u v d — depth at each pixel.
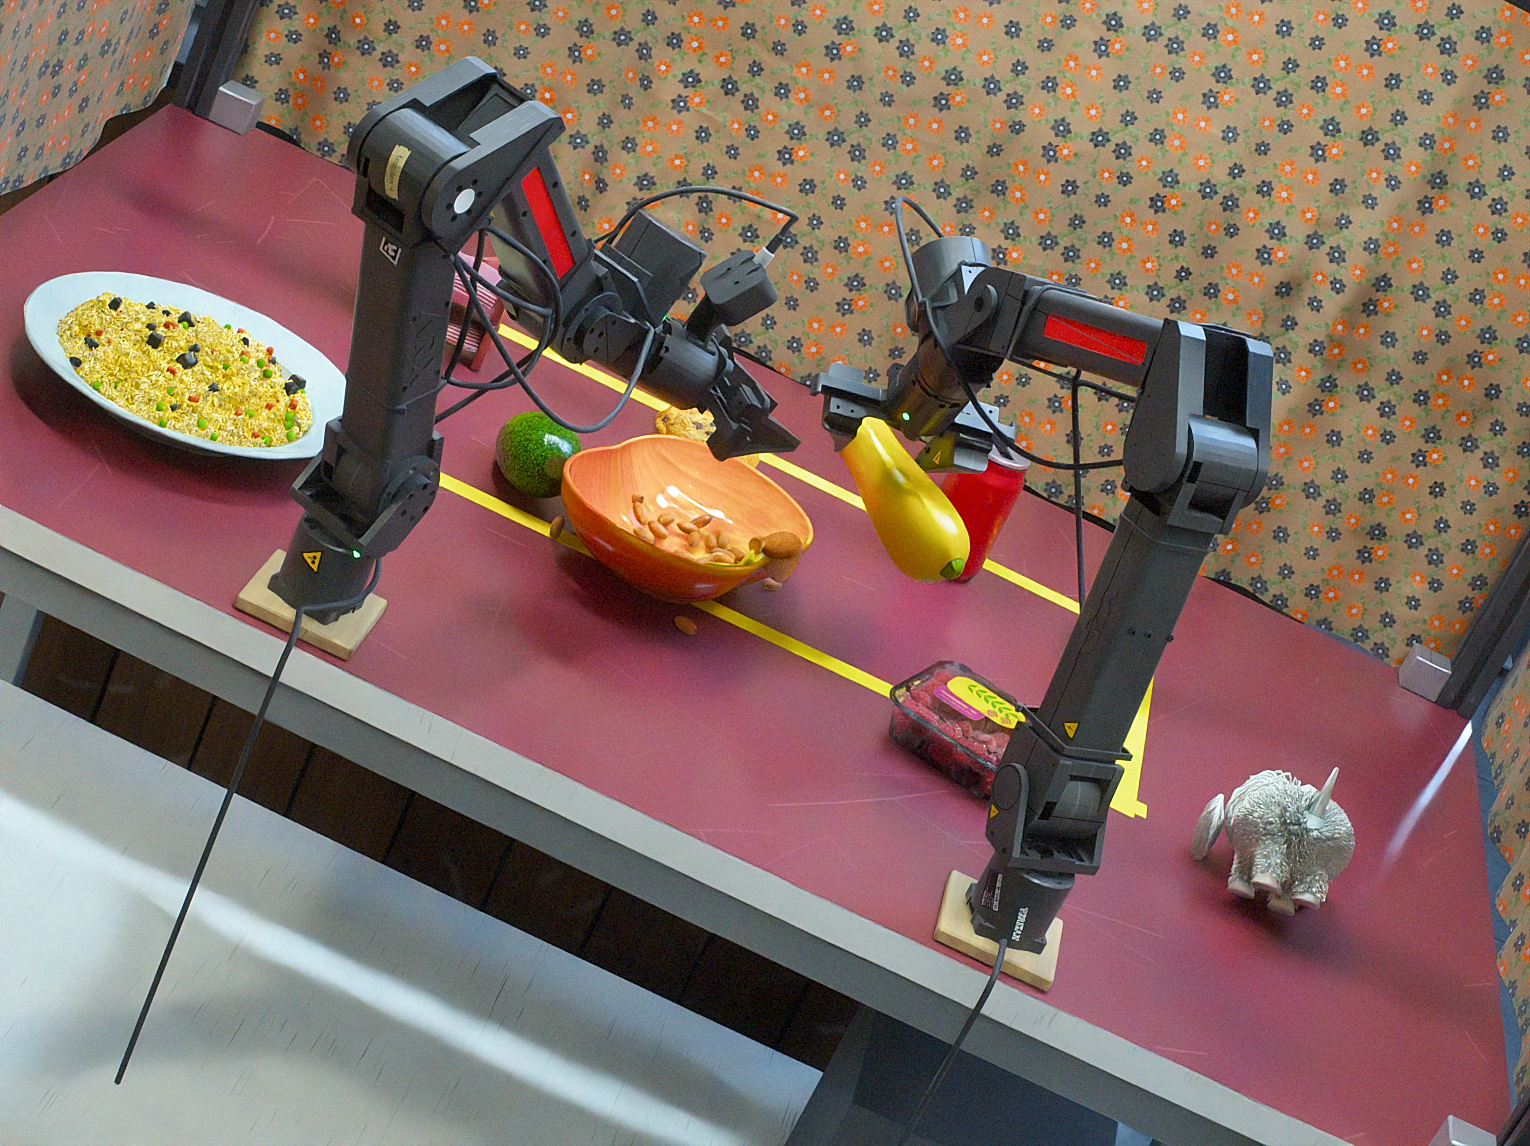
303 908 3.038
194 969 2.873
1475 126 2.743
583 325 2.148
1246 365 2.068
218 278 2.585
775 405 2.370
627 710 2.223
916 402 2.320
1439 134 2.740
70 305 2.346
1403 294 2.818
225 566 2.159
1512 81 2.721
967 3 2.771
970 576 2.677
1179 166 2.805
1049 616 2.698
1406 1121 2.170
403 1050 2.902
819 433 2.846
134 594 2.108
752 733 2.273
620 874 2.138
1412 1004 2.336
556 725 2.160
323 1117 2.762
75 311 2.323
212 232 2.666
